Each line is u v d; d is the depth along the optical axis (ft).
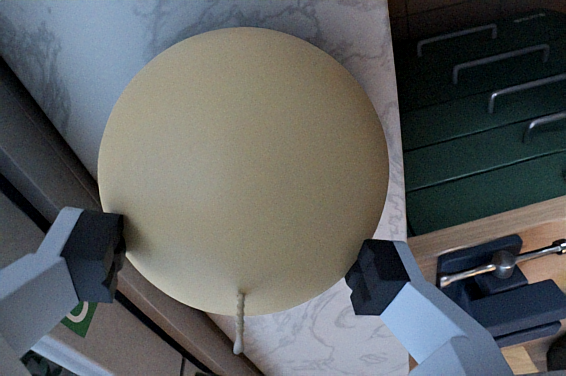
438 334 0.259
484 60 2.165
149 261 0.271
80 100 0.478
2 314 0.176
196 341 0.821
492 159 1.593
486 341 0.237
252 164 0.233
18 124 0.454
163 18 0.418
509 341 0.980
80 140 0.522
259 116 0.238
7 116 0.438
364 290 0.299
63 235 0.222
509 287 0.966
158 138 0.240
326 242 0.267
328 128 0.256
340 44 0.460
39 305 0.202
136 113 0.256
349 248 0.292
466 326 0.245
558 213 1.139
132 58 0.448
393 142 0.572
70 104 0.481
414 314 0.275
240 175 0.232
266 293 0.275
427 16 3.356
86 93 0.473
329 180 0.254
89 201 0.575
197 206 0.235
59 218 0.232
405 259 0.298
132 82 0.288
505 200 1.377
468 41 2.795
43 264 0.199
